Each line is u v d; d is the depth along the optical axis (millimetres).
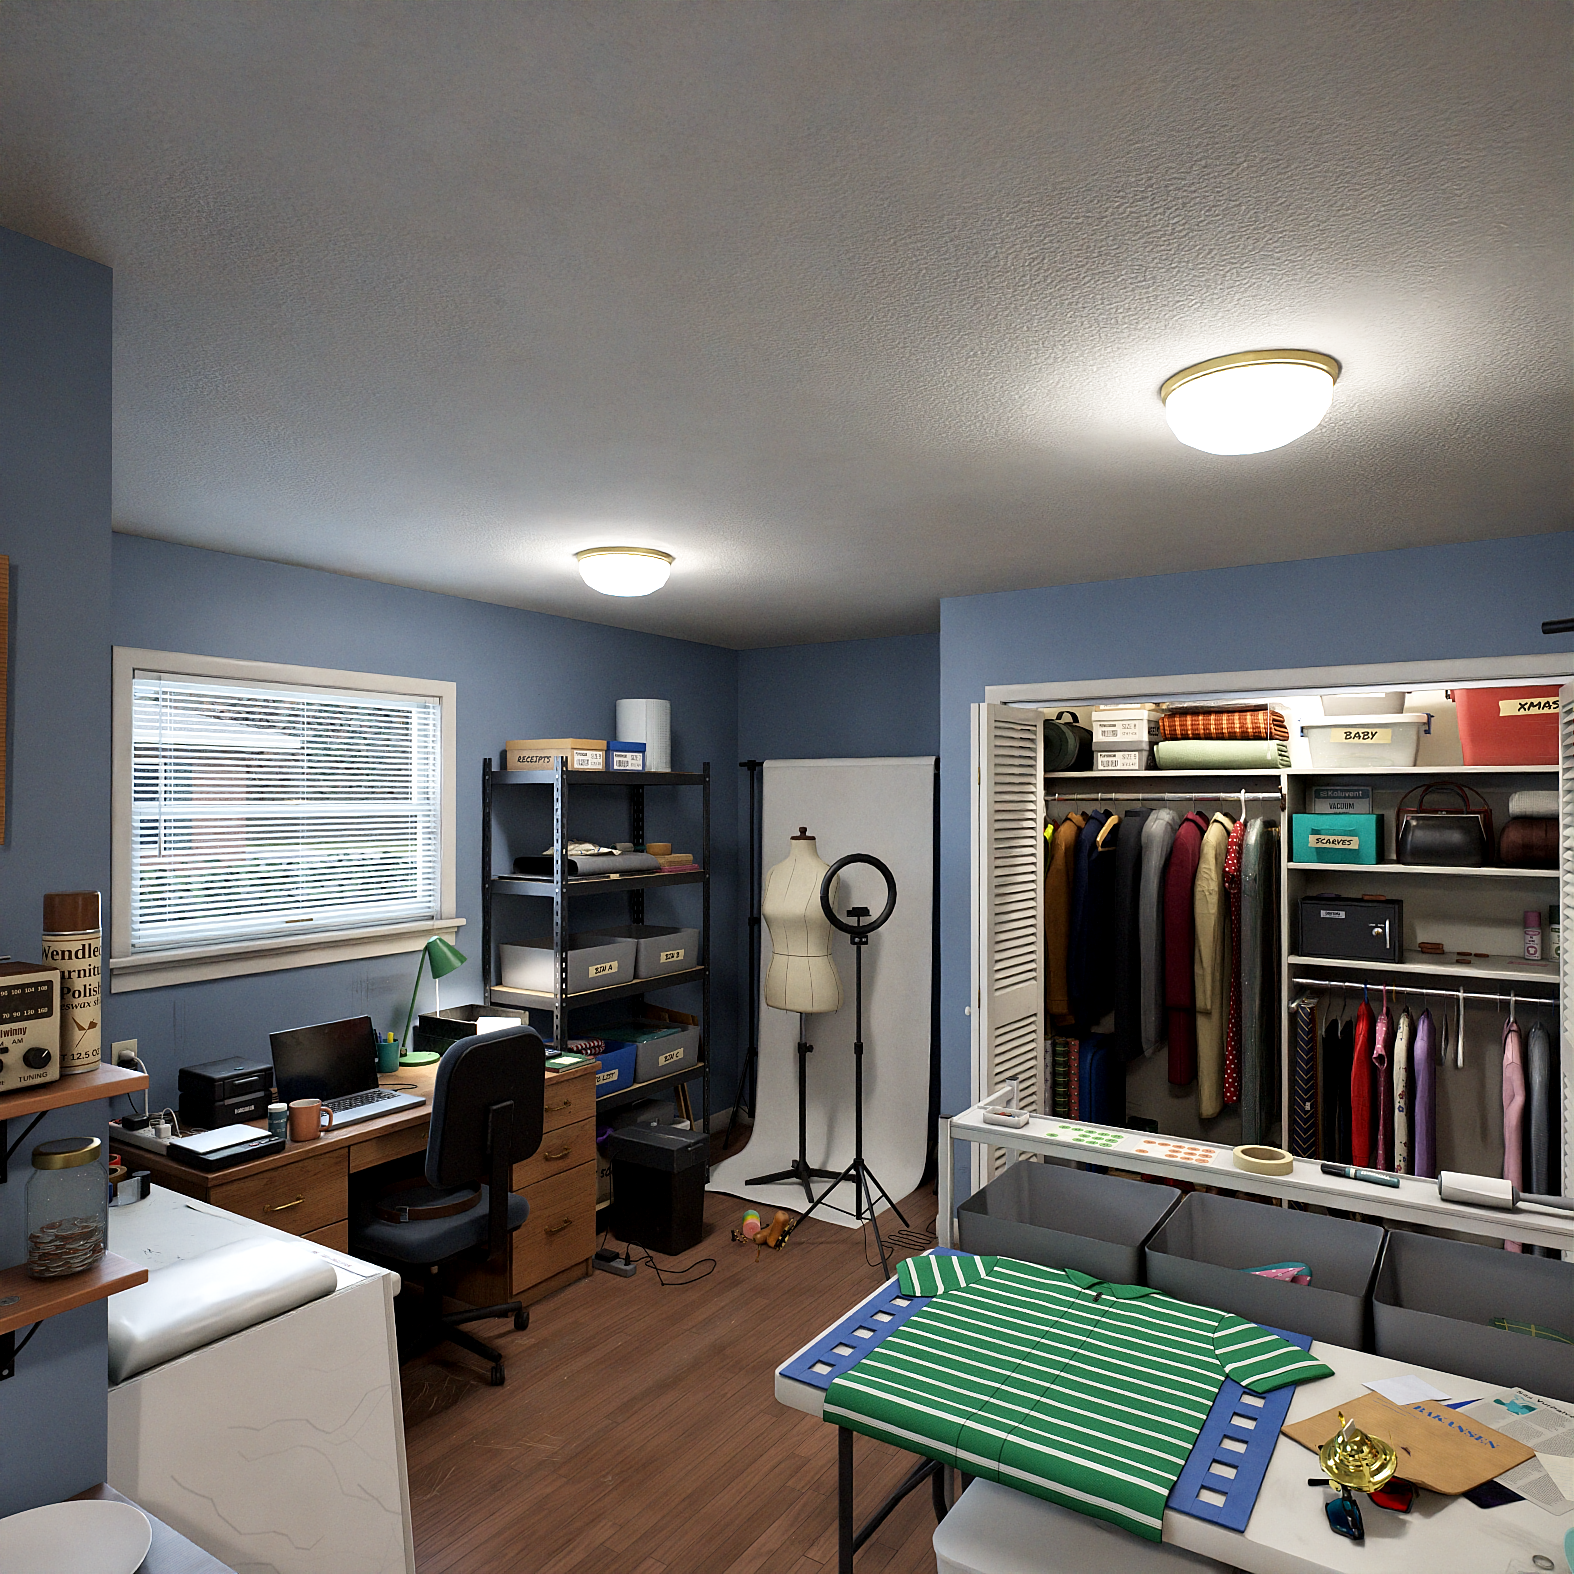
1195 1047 3993
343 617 3781
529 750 4240
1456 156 1306
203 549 3376
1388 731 3752
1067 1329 1926
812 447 2396
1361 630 3435
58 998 1378
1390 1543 1391
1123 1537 1676
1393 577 3388
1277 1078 3932
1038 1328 1930
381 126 1247
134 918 3219
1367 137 1268
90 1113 1553
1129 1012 4007
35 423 1498
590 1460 2792
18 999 1339
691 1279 3837
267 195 1391
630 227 1469
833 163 1320
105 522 1573
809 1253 4056
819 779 5190
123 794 3165
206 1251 2282
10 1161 1470
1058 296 1671
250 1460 1874
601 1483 2699
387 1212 3148
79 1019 1438
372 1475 2053
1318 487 2706
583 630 4765
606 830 4882
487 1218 3209
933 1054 5102
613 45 1113
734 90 1183
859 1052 4064
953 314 1734
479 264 1571
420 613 4050
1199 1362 1815
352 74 1157
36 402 1499
